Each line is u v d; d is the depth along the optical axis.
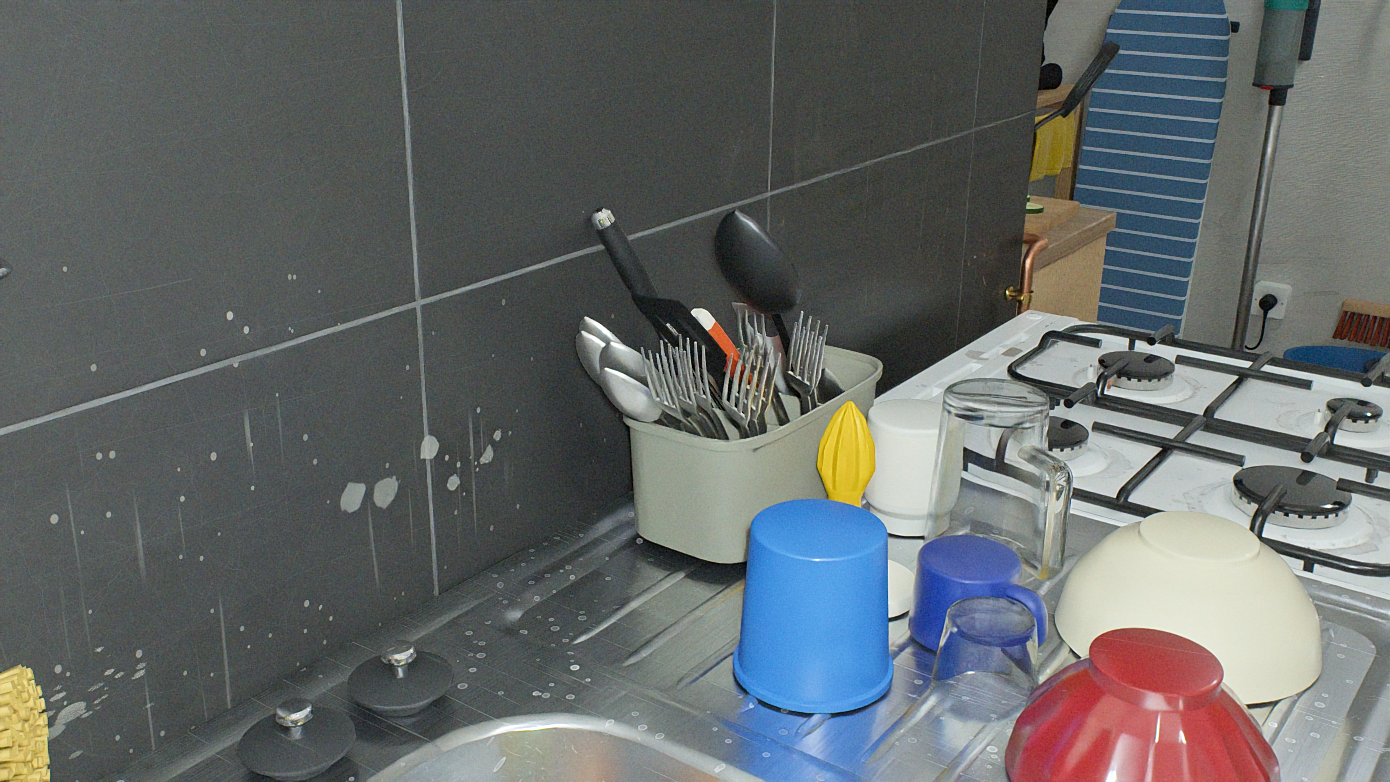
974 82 1.448
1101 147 3.596
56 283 0.662
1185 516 0.898
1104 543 0.898
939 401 1.290
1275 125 3.347
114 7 0.656
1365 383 1.289
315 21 0.750
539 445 0.985
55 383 0.672
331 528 0.839
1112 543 0.891
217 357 0.745
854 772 0.758
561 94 0.925
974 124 1.472
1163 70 3.479
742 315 1.031
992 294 1.613
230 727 0.781
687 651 0.874
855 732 0.793
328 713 0.772
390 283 0.835
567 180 0.948
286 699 0.807
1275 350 3.579
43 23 0.630
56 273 0.661
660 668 0.855
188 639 0.770
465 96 0.853
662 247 1.056
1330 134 3.361
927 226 1.431
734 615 0.918
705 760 0.760
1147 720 0.703
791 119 1.169
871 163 1.303
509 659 0.855
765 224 1.171
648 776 0.783
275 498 0.798
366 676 0.807
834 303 1.302
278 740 0.745
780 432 0.947
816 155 1.216
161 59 0.681
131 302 0.696
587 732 0.793
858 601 0.796
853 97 1.247
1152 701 0.702
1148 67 3.499
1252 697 0.823
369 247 0.815
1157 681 0.709
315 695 0.816
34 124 0.637
